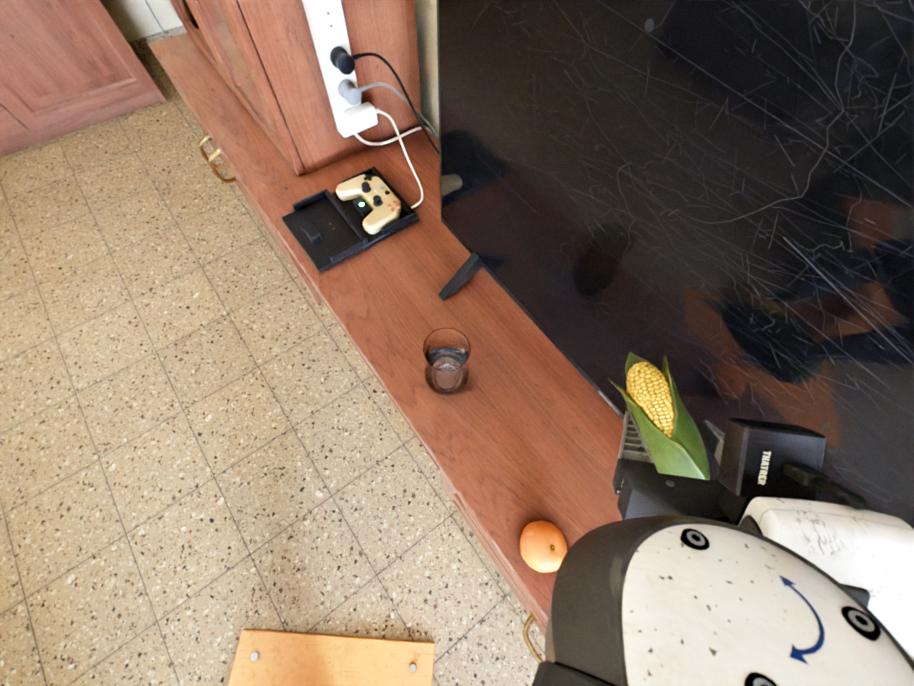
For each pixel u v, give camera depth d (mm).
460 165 629
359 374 1312
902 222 241
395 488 1163
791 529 176
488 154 551
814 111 246
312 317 1398
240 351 1332
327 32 701
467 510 749
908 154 224
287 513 1124
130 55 1659
